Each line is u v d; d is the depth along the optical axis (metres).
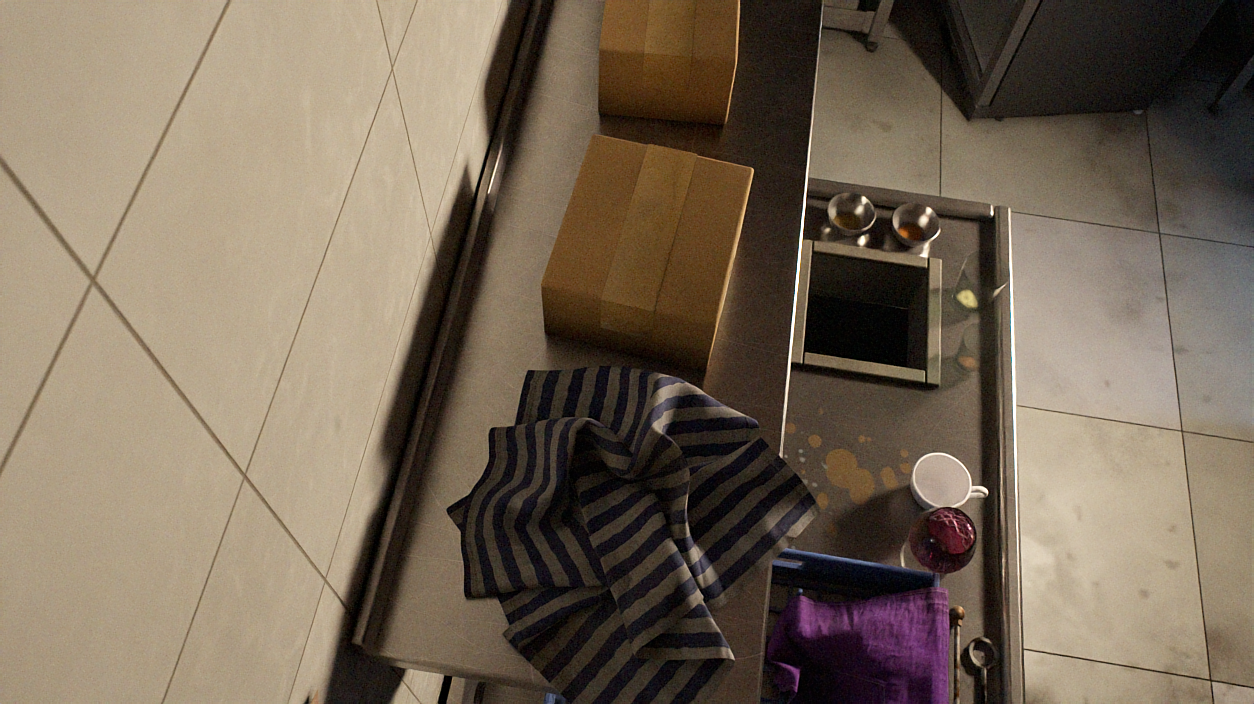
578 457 0.925
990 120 3.065
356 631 0.823
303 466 0.660
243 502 0.572
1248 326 2.742
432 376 0.935
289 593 0.671
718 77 1.074
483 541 0.876
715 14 1.082
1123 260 2.834
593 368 0.973
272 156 0.540
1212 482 2.522
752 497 0.925
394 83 0.725
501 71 1.075
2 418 0.353
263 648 0.639
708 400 0.952
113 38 0.384
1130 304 2.765
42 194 0.356
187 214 0.460
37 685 0.399
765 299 1.031
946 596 1.416
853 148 2.999
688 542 0.878
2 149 0.333
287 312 0.594
